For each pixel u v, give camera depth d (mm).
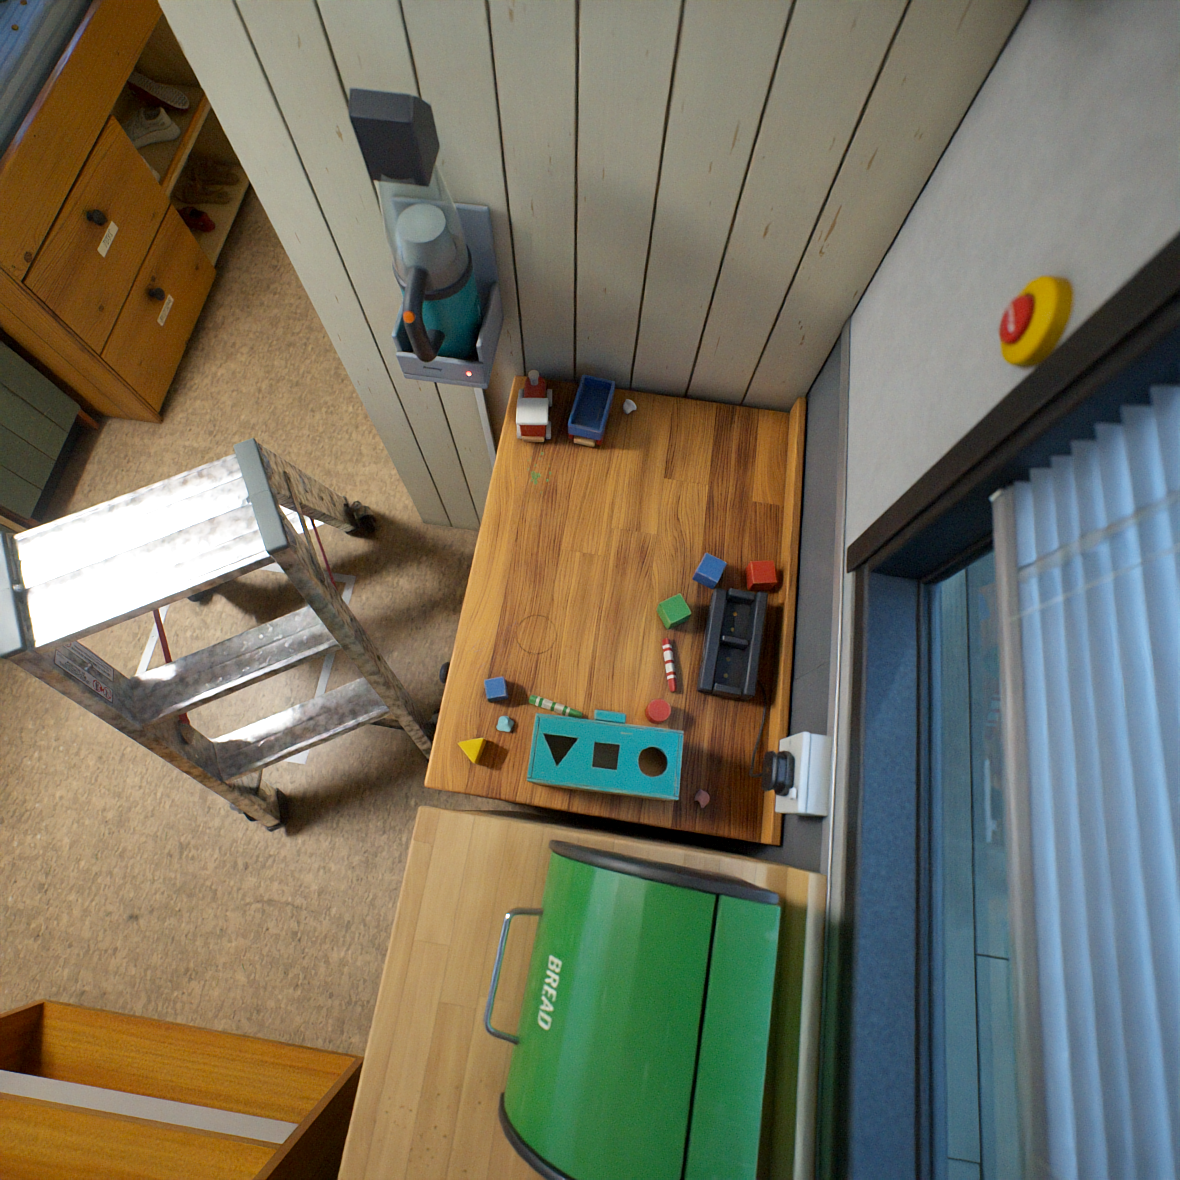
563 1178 531
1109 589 395
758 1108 522
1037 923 394
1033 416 448
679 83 633
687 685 936
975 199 576
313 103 711
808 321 896
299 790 1599
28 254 1427
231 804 1466
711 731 916
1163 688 337
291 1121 1320
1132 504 390
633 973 566
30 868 1542
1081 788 379
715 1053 534
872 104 623
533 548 1001
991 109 572
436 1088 665
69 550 984
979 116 593
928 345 628
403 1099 662
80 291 1572
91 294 1605
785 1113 624
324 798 1594
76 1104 1029
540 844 739
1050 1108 365
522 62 637
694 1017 546
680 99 647
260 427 1917
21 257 1413
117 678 1114
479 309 889
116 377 1723
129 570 974
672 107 655
